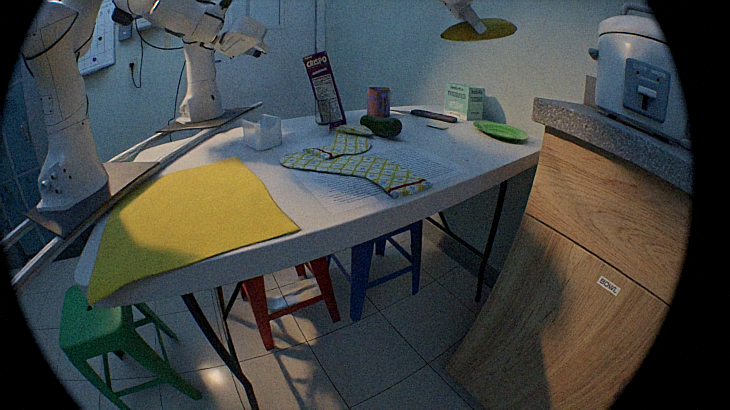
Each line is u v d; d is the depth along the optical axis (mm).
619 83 246
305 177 450
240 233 304
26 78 518
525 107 784
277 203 373
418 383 681
